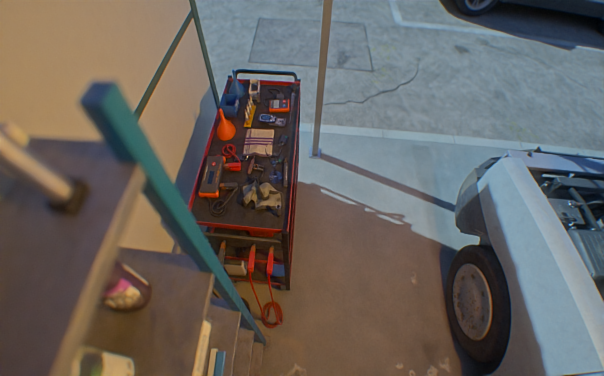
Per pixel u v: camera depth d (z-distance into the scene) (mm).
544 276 1002
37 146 315
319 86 1850
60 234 253
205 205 1172
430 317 1701
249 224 1123
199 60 1586
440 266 1873
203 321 527
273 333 1668
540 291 1008
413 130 2557
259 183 1223
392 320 1698
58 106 674
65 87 692
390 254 1926
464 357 1574
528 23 3705
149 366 484
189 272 578
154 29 1099
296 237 2002
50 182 241
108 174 291
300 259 1915
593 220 1257
